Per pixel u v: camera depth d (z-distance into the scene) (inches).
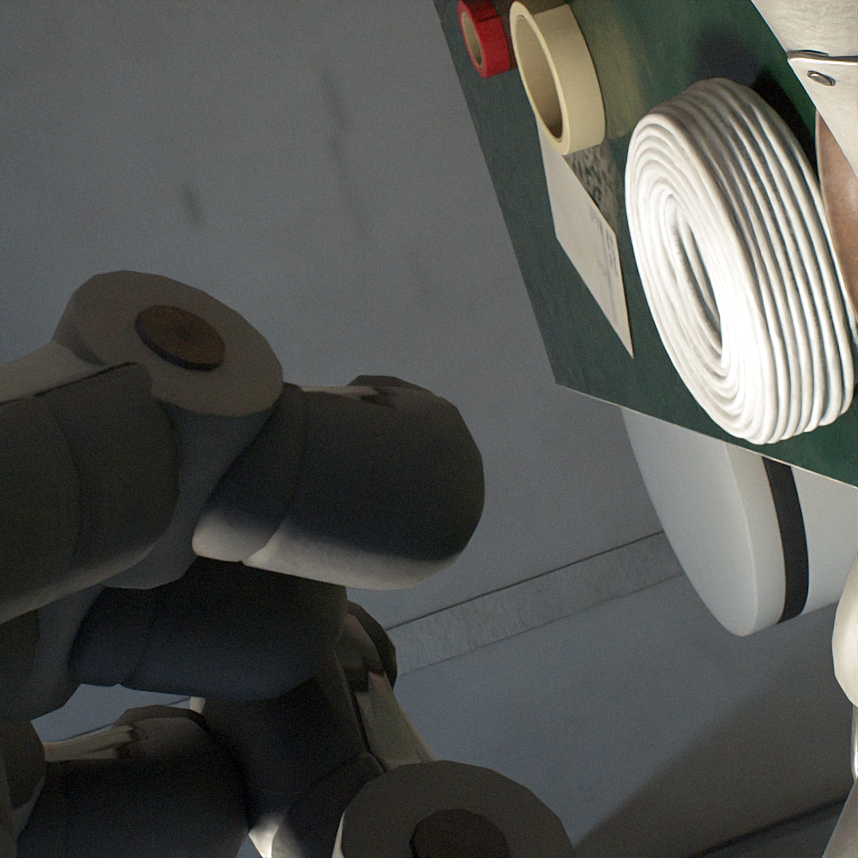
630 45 48.30
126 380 5.39
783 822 96.30
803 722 96.01
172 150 90.95
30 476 5.03
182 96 90.82
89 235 90.86
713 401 42.75
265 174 91.46
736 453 70.59
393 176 92.05
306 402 5.79
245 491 5.67
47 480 5.07
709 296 42.62
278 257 91.80
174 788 6.63
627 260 55.45
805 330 38.55
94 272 91.00
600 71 51.67
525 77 55.39
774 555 71.80
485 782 6.64
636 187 42.72
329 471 5.75
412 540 5.89
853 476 42.77
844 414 42.07
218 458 5.58
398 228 92.25
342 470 5.76
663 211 42.25
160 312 5.70
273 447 5.68
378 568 5.93
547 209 62.88
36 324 90.91
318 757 6.70
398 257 92.35
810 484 71.04
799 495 71.09
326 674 6.90
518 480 93.68
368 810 6.47
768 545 71.53
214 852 6.68
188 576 6.31
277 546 5.82
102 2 90.13
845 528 71.99
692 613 95.02
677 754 95.47
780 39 12.19
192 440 5.51
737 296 38.77
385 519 5.83
